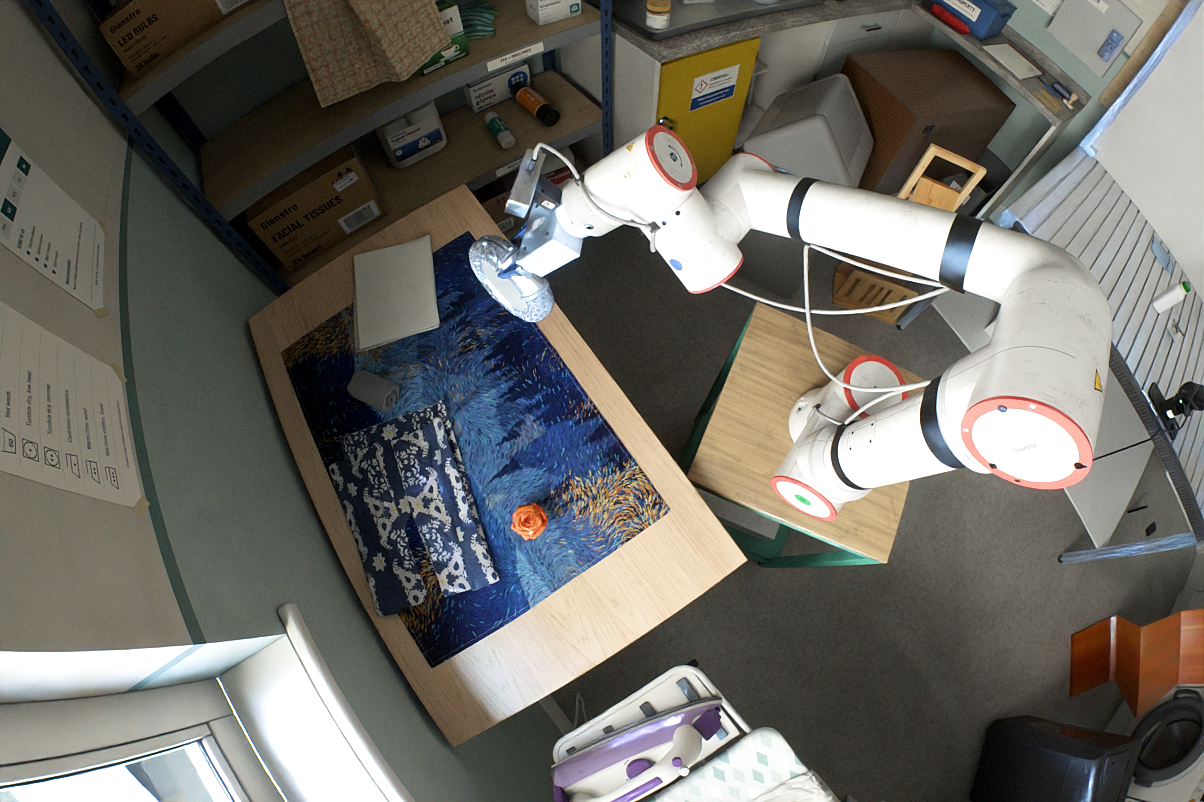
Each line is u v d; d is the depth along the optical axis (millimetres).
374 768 485
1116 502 1397
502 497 829
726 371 1288
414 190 1436
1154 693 942
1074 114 1262
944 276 424
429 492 828
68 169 421
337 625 678
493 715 712
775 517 859
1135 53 897
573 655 748
